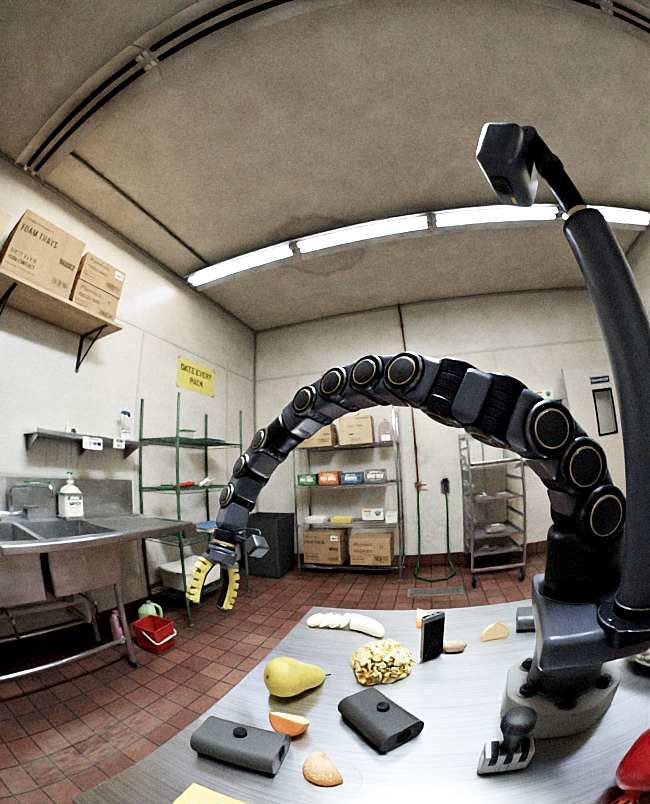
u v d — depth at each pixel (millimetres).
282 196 2082
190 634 1770
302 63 1024
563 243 2371
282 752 201
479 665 346
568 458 248
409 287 3468
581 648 146
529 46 656
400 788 137
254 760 175
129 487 2143
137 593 1970
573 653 148
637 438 164
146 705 899
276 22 705
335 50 943
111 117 1096
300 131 1509
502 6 456
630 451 171
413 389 348
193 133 1406
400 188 2011
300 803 124
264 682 337
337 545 3198
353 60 1006
